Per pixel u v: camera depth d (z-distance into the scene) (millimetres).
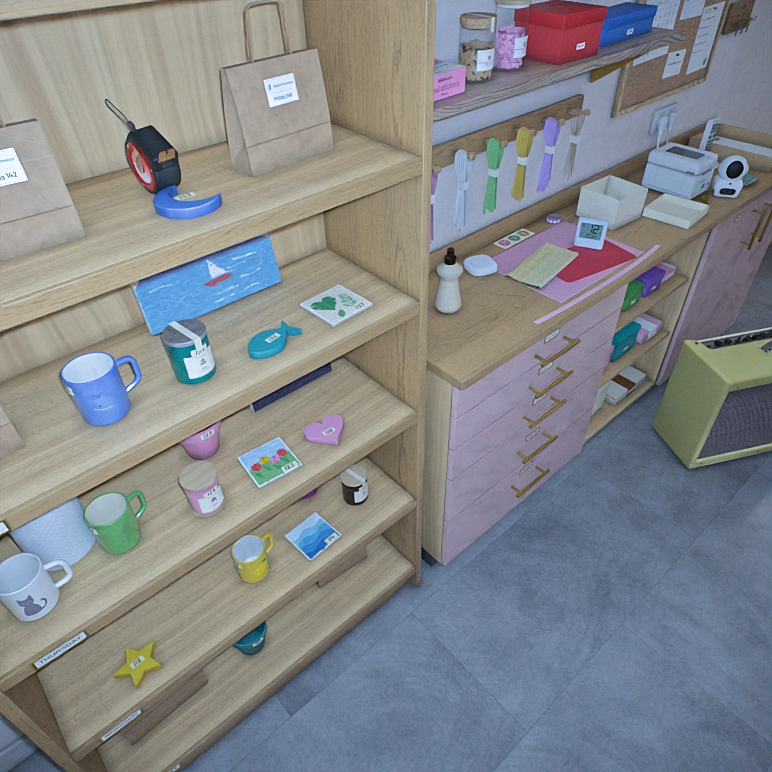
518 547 2082
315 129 1044
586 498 2236
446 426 1536
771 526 2127
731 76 2480
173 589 1482
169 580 1143
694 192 2063
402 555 1930
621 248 1842
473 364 1430
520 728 1647
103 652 1366
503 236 1916
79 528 1138
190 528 1209
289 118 1004
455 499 1726
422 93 981
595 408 2402
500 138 1671
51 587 1071
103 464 917
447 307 1577
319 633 1739
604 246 1854
